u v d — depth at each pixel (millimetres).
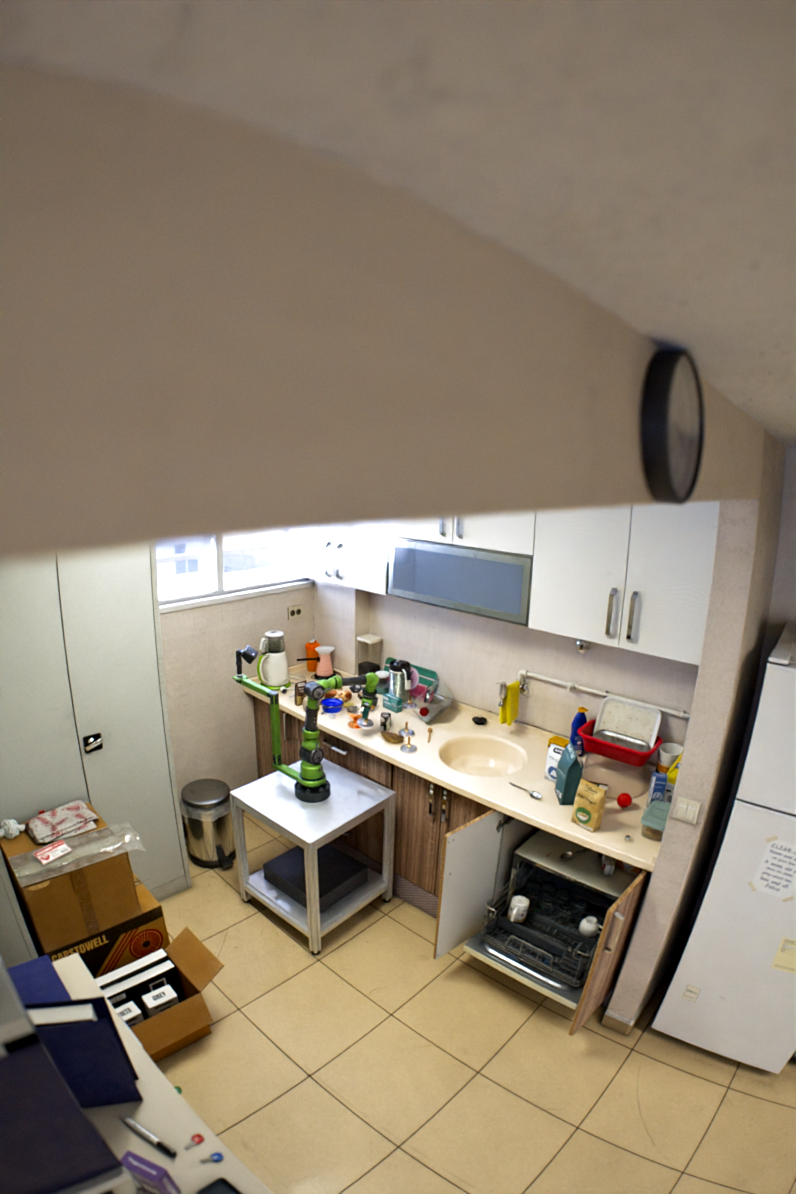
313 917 2346
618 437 566
